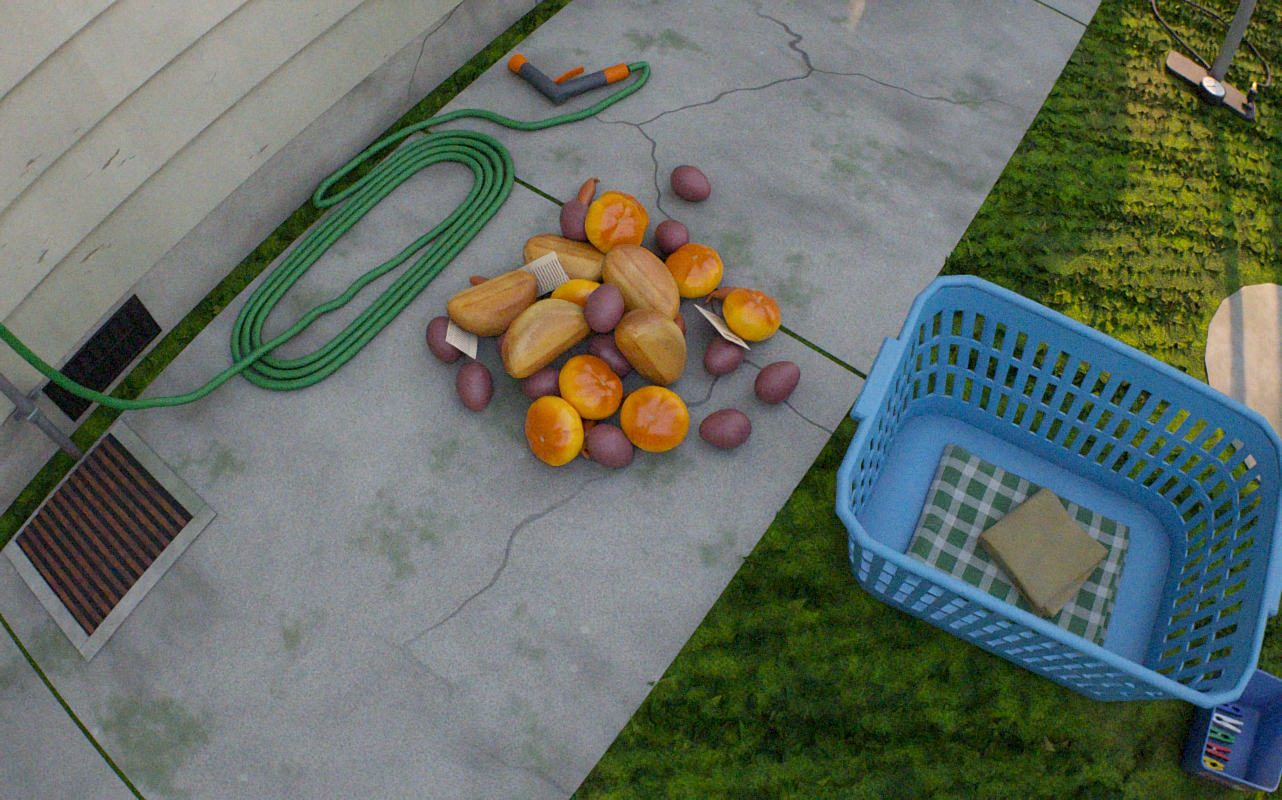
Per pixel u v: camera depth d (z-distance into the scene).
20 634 1.264
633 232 1.448
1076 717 1.148
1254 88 1.672
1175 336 1.441
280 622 1.270
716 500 1.335
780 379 1.363
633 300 1.416
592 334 1.486
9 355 1.246
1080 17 1.873
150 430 1.437
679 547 1.303
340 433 1.418
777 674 1.210
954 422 1.372
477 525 1.333
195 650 1.251
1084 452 1.345
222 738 1.187
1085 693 1.143
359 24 1.531
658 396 1.335
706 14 1.879
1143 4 1.899
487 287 1.436
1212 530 1.150
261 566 1.313
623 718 1.188
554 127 1.723
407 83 1.722
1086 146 1.667
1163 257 1.526
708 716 1.187
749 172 1.644
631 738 1.159
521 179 1.660
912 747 1.149
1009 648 1.132
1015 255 1.536
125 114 1.222
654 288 1.408
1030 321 1.175
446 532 1.329
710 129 1.703
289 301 1.551
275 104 1.471
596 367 1.358
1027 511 1.260
